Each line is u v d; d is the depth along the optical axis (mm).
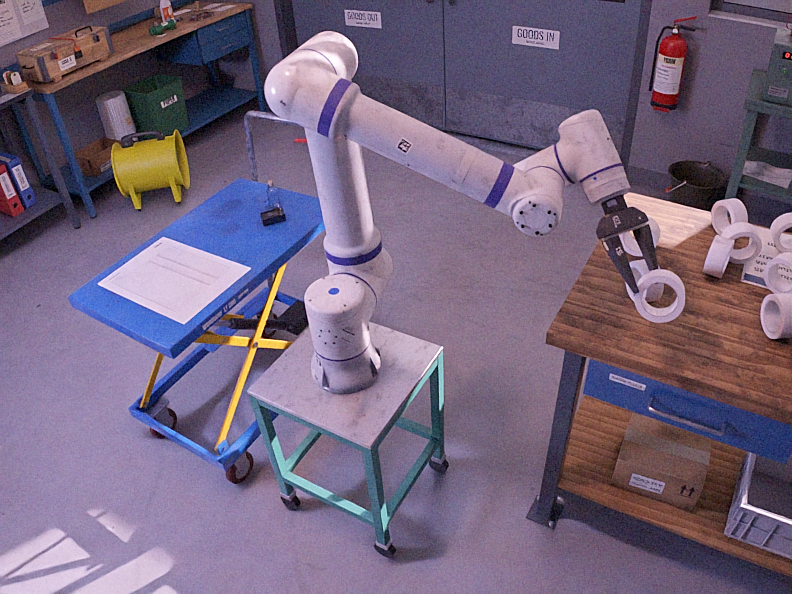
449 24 3871
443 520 2038
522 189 1254
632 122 3488
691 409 1409
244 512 2104
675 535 1720
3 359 2793
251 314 2617
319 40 1351
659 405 1455
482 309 2863
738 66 2984
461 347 2678
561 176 1333
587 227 3333
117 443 2368
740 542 1649
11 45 3465
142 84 4198
